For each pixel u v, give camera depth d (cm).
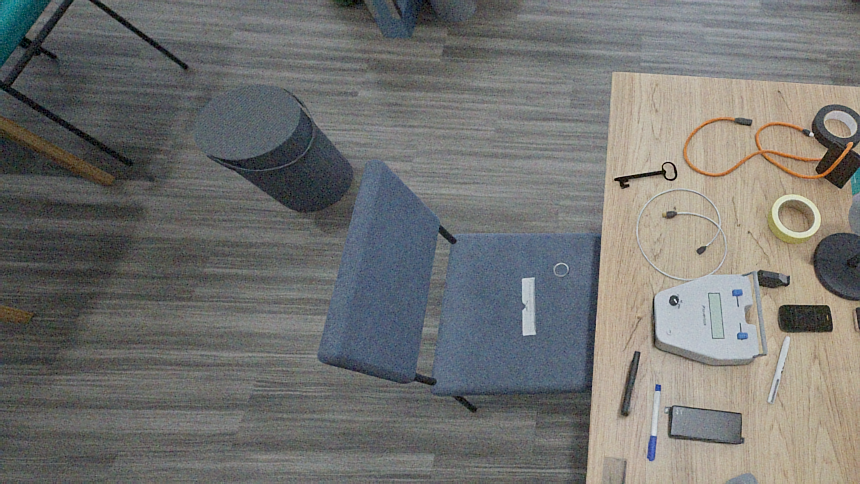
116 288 158.6
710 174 99.6
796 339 86.7
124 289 158.6
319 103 194.6
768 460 77.9
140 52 199.0
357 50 207.5
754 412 80.9
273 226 171.0
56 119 155.3
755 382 83.0
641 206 96.1
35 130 180.9
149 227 168.0
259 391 148.1
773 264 92.7
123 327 153.7
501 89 203.5
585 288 118.4
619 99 107.2
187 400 145.9
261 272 163.8
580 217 180.4
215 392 147.3
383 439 144.7
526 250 121.6
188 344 152.6
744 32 227.3
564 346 112.2
